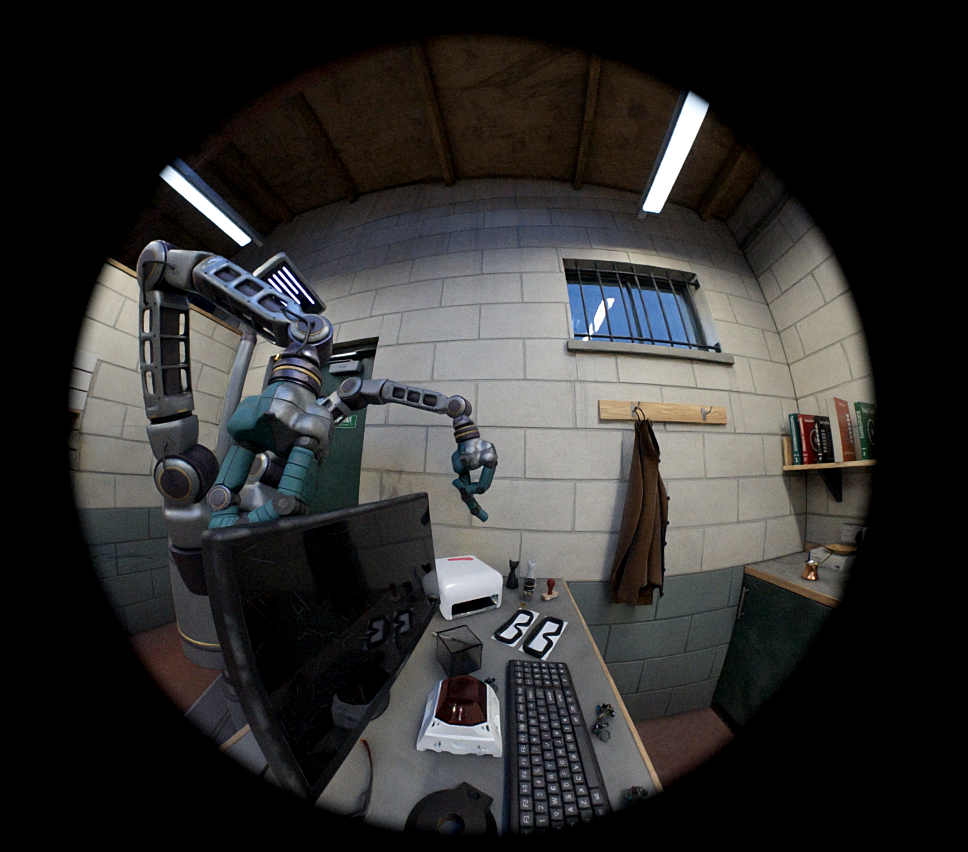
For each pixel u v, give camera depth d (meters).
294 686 0.122
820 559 0.460
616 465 0.926
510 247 1.200
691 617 0.734
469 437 0.722
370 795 0.113
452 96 0.783
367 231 1.455
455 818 0.103
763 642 0.475
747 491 0.776
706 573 0.759
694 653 0.685
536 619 0.596
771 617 0.487
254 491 0.643
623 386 0.971
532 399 1.032
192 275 0.247
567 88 0.629
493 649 0.468
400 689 0.325
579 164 1.029
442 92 0.759
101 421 0.580
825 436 0.527
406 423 1.112
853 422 0.433
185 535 0.334
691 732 0.486
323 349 0.353
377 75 0.628
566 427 0.988
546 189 1.257
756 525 0.736
